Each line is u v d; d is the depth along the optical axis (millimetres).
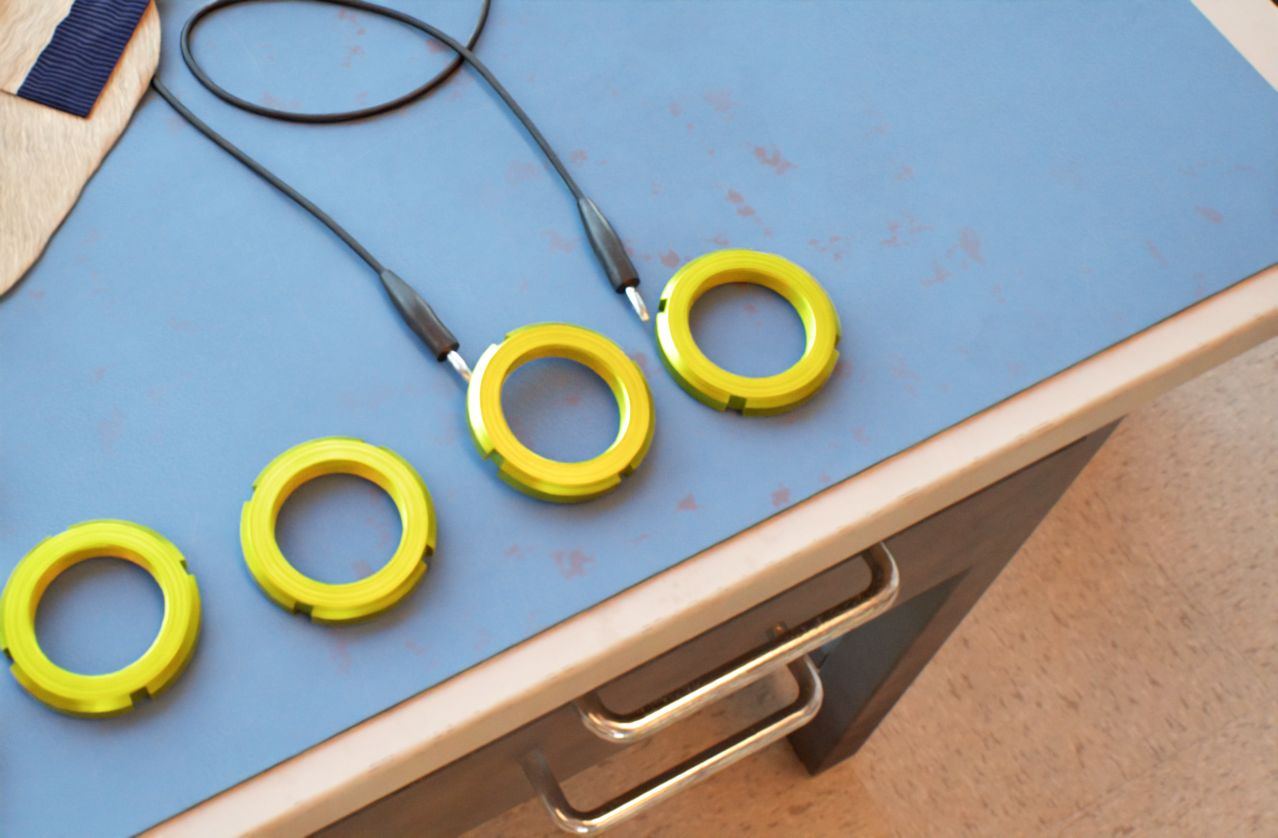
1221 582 1359
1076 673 1321
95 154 631
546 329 582
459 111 645
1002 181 631
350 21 666
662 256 614
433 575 552
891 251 616
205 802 518
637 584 552
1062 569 1363
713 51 660
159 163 632
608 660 547
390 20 667
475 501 565
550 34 664
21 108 641
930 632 1023
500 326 599
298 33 663
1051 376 591
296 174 630
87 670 536
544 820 1262
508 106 646
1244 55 664
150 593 549
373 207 623
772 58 659
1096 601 1350
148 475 569
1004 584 1357
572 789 1273
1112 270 612
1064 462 782
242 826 514
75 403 582
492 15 668
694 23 667
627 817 722
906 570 804
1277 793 1276
